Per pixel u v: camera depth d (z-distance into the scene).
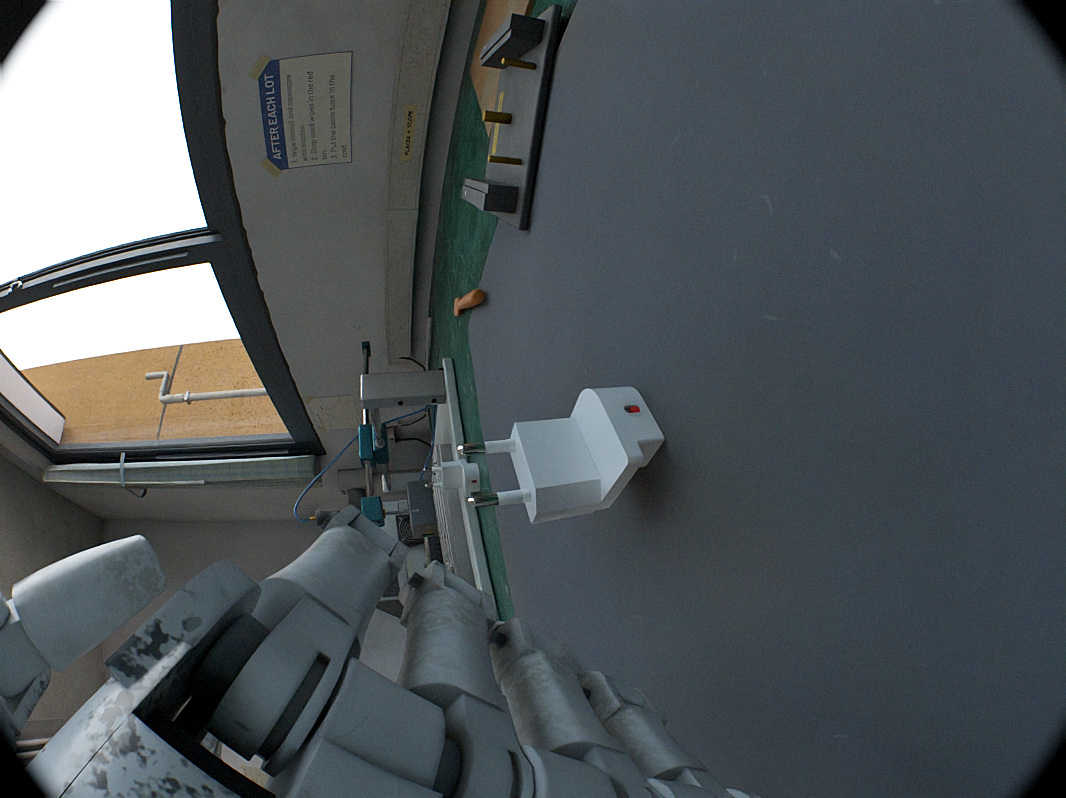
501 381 0.286
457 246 0.471
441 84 0.464
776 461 0.076
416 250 0.745
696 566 0.101
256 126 0.413
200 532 1.766
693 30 0.074
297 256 0.662
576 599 0.181
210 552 1.734
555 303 0.186
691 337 0.101
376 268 0.754
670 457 0.112
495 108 0.245
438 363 0.716
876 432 0.053
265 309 0.743
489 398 0.325
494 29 0.266
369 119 0.481
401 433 1.400
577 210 0.156
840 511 0.059
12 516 0.637
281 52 0.329
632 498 0.133
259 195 0.520
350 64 0.389
